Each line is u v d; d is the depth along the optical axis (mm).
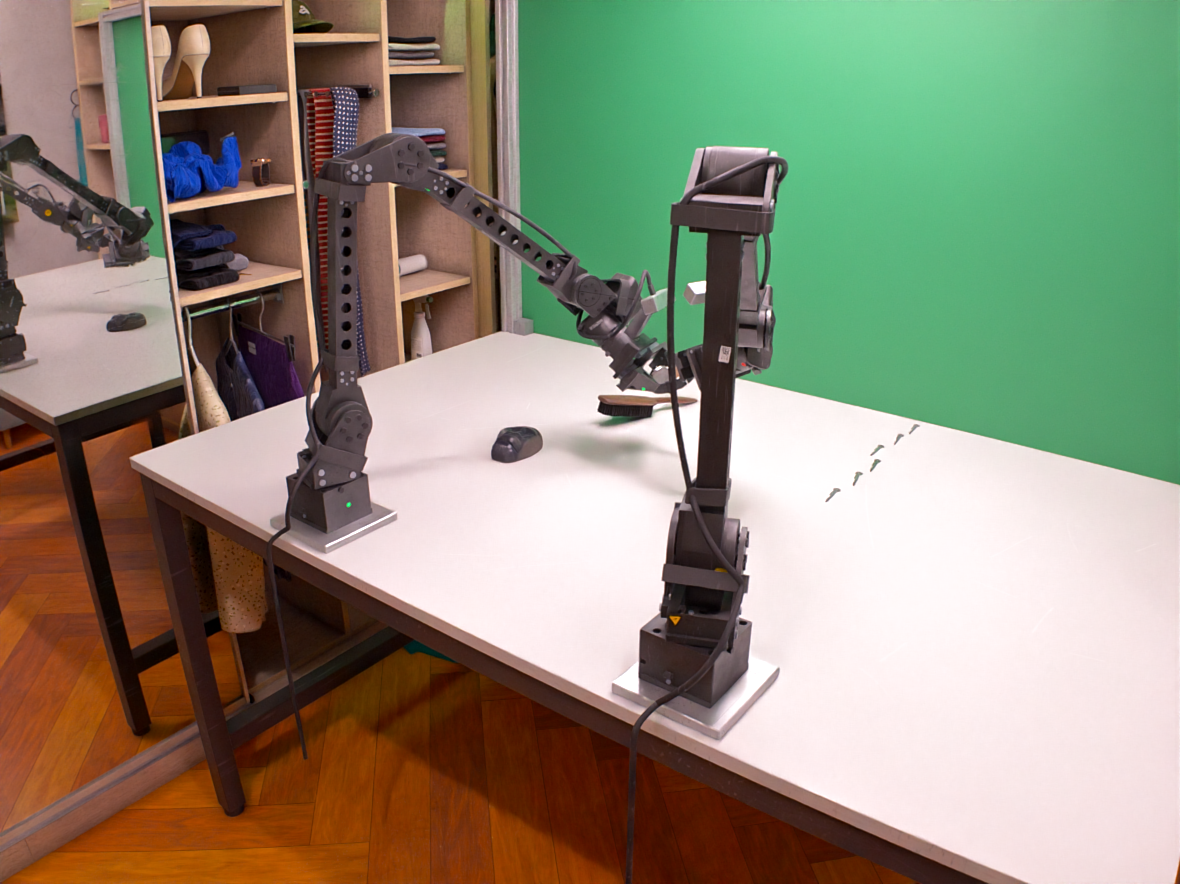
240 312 2308
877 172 1719
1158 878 750
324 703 2340
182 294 1887
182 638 1755
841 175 1764
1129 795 854
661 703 964
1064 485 1547
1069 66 1447
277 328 2227
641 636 1011
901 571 1279
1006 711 988
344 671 2137
